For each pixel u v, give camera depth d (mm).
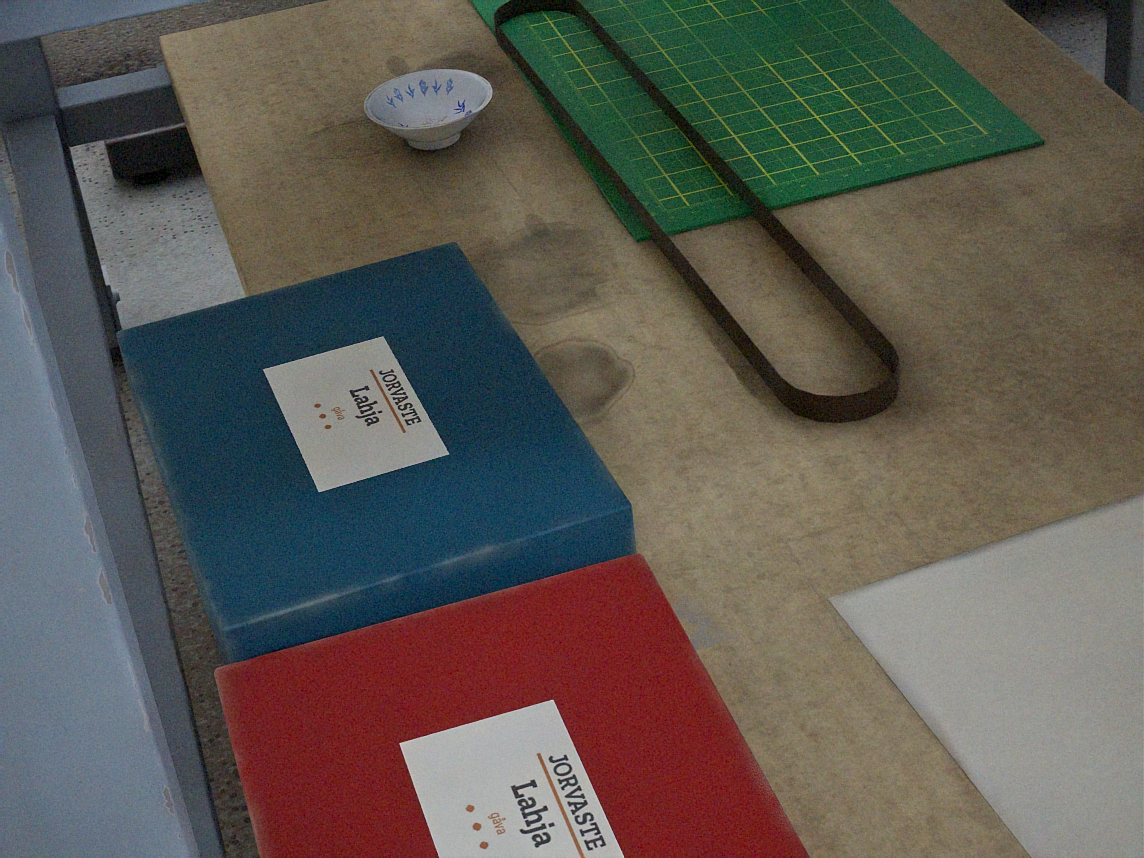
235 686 673
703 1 1348
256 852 1077
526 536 722
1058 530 883
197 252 1596
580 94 1255
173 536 1305
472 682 663
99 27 1965
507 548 721
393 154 1221
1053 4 1808
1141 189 1107
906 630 841
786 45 1283
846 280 1061
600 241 1117
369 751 642
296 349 835
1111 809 752
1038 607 844
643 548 900
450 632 684
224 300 1534
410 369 815
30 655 350
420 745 641
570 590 696
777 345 1019
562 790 620
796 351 1013
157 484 1352
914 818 758
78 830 374
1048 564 865
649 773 623
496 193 1171
